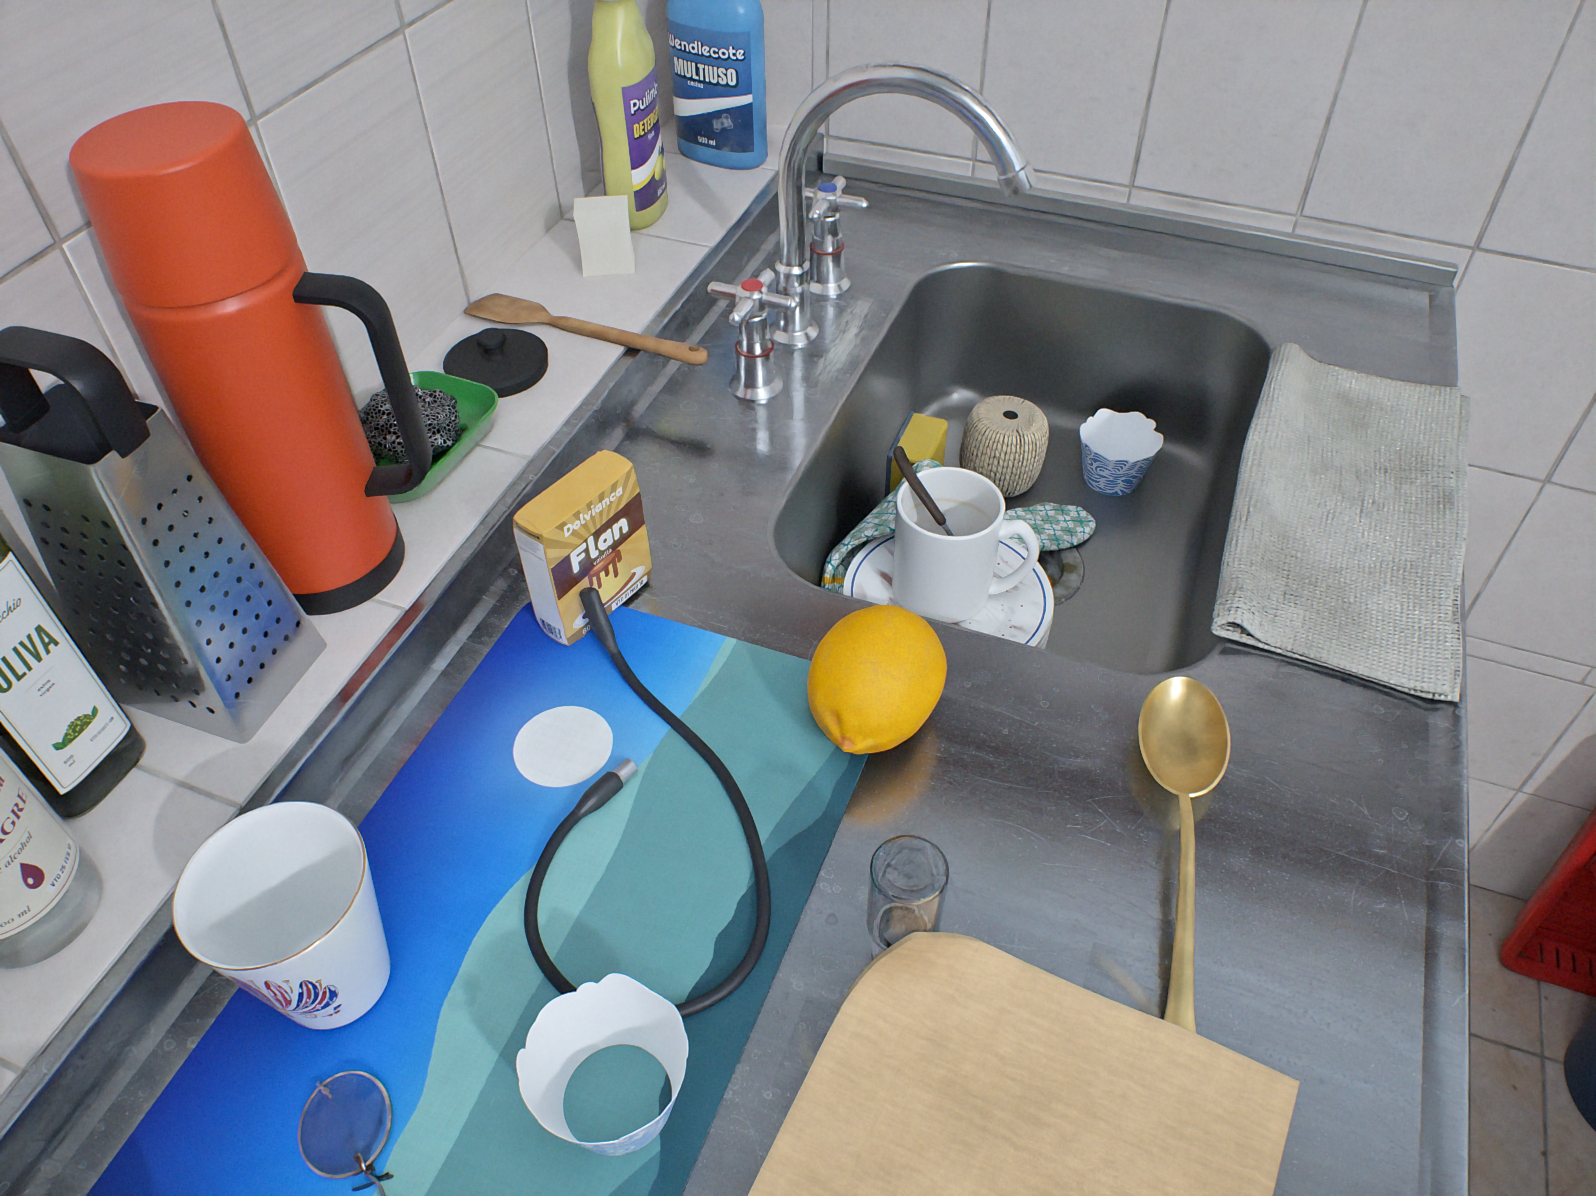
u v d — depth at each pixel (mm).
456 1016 561
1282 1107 521
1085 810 642
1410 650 710
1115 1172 506
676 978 574
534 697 699
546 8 924
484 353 856
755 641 733
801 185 871
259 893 547
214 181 514
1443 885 602
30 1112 497
